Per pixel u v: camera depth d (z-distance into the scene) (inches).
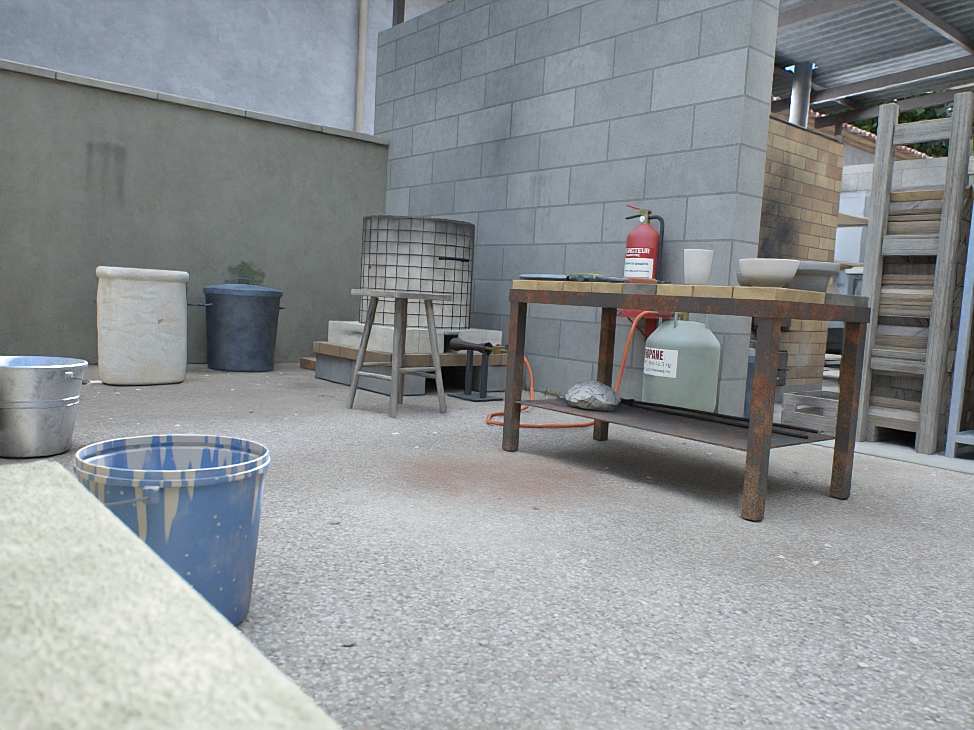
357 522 66.32
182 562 41.11
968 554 67.34
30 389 80.32
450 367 169.08
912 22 272.14
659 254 136.97
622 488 84.17
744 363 136.54
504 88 174.42
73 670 13.78
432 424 118.46
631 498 80.02
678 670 42.63
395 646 43.56
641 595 53.39
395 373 121.84
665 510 76.10
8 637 14.87
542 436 113.49
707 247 134.07
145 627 15.63
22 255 160.01
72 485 25.78
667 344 123.13
